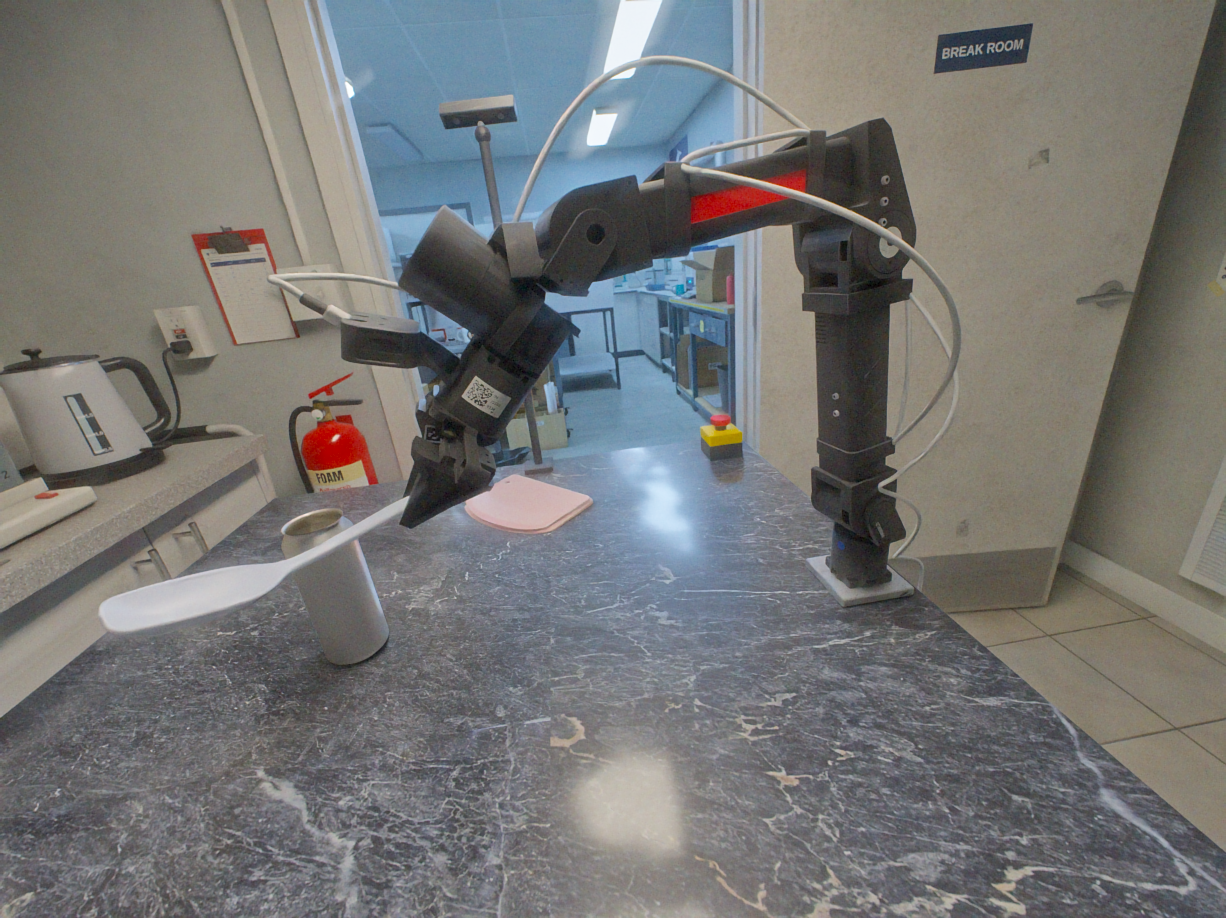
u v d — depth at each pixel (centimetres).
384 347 31.6
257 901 33.0
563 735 42.6
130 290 112.7
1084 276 121.6
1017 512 146.4
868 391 46.0
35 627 64.0
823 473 52.2
